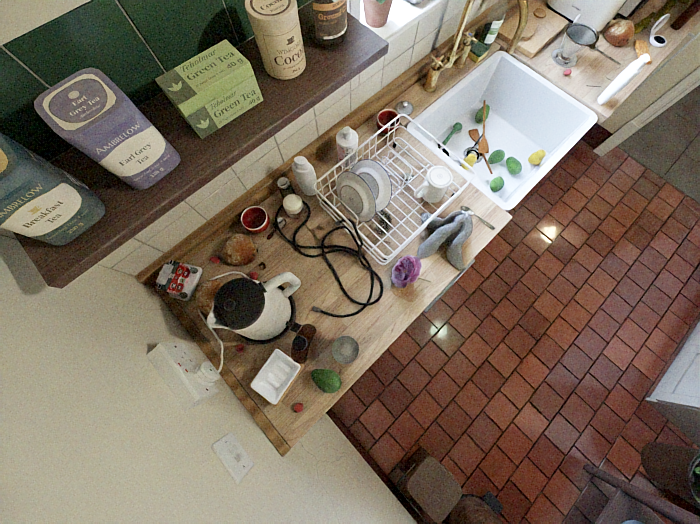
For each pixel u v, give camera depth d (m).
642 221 1.963
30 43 0.376
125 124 0.378
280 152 0.895
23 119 0.423
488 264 1.855
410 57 1.031
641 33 1.226
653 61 1.178
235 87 0.468
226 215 0.879
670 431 1.580
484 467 1.516
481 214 0.958
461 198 0.975
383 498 1.176
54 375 0.395
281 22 0.447
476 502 1.403
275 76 0.535
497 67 1.235
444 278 0.890
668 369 1.673
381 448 1.536
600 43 1.205
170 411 0.530
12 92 0.396
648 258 1.883
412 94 1.108
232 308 0.617
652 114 1.756
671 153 2.135
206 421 0.596
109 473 0.358
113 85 0.370
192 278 0.866
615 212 1.981
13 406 0.326
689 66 1.520
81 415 0.384
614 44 1.196
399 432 1.560
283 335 0.812
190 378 0.594
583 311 1.772
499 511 1.423
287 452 0.745
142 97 0.513
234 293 0.644
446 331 1.724
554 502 1.474
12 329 0.395
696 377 1.488
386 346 0.827
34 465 0.301
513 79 1.220
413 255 0.911
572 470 1.518
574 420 1.589
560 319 1.755
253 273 0.862
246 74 0.465
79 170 0.476
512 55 1.189
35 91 0.411
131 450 0.406
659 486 1.501
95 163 0.480
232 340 0.826
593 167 2.088
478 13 1.152
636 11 1.221
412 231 0.936
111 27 0.420
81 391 0.411
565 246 1.900
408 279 0.814
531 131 1.313
